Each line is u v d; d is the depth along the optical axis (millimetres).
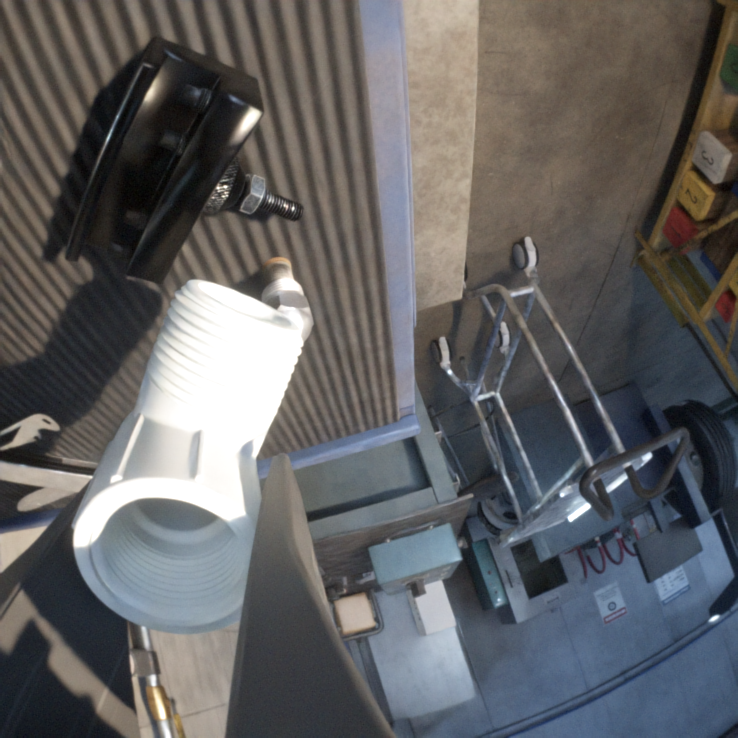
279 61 105
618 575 6119
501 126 1273
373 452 1086
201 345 94
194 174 104
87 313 154
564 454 2970
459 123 203
